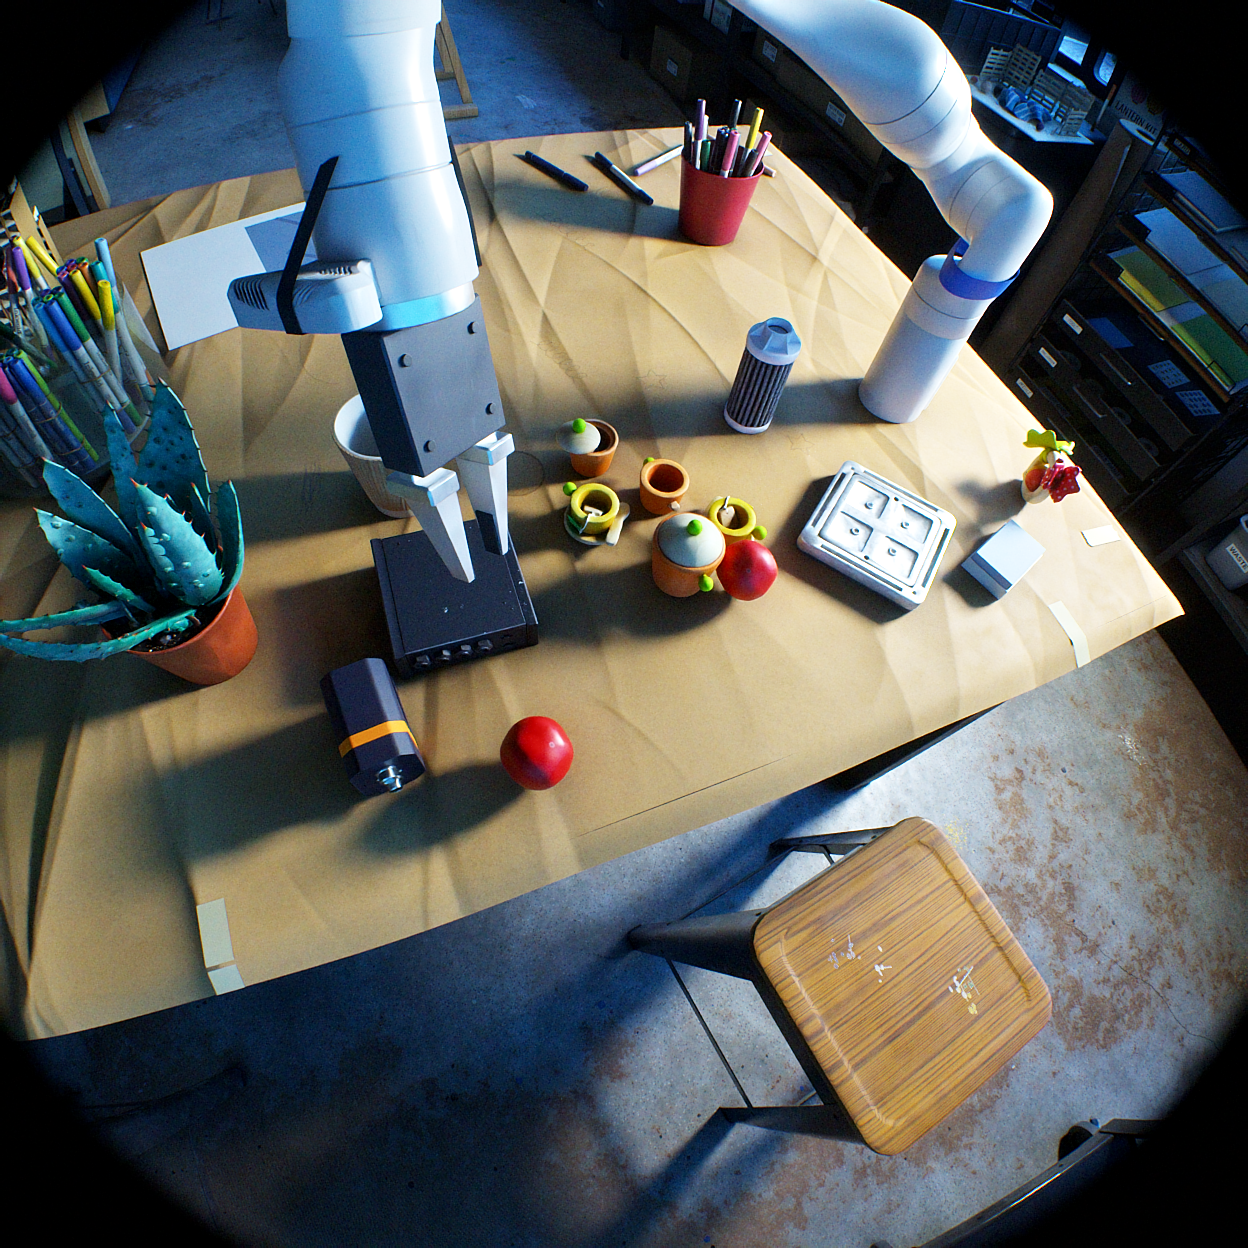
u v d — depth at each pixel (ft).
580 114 10.193
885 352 2.628
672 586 2.173
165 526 1.297
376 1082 3.773
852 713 2.111
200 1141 3.440
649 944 3.913
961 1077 2.297
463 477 1.328
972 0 6.539
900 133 1.649
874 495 2.494
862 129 7.323
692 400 2.747
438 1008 4.030
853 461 2.565
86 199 7.607
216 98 9.843
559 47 11.762
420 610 1.966
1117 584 2.509
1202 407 5.802
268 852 1.724
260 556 2.173
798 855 4.748
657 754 1.978
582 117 10.139
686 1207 3.590
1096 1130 3.624
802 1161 3.766
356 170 0.817
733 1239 3.509
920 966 2.504
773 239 3.452
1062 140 5.498
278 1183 3.397
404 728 1.721
